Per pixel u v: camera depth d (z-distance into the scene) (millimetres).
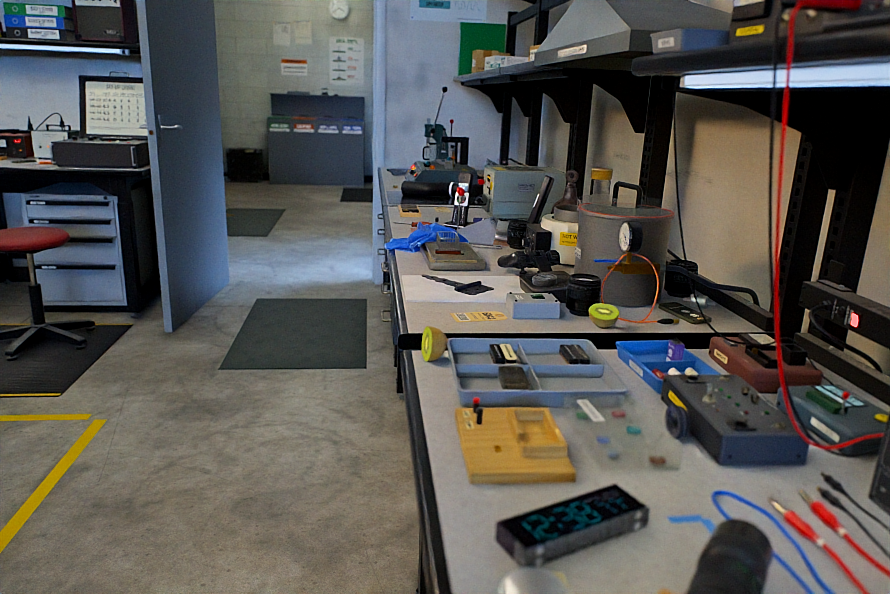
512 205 2492
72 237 3563
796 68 711
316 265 4911
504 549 668
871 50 572
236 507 2035
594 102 2874
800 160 1287
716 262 1864
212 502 2055
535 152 3457
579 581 630
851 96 1122
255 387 2860
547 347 1179
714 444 844
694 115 1993
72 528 1910
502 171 2454
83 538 1870
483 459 807
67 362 3027
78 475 2169
